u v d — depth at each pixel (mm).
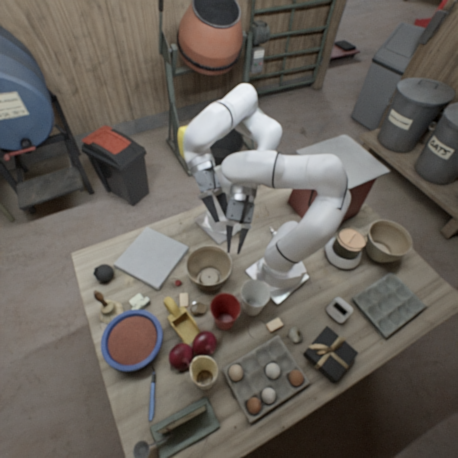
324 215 659
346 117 3258
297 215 1295
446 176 2228
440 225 2378
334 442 1504
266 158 694
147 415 840
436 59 2334
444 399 1639
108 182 2391
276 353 943
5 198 2450
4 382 1637
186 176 2651
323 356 904
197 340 901
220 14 2151
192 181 2616
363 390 1653
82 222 2316
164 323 999
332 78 3787
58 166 2692
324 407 1600
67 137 2048
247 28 2742
